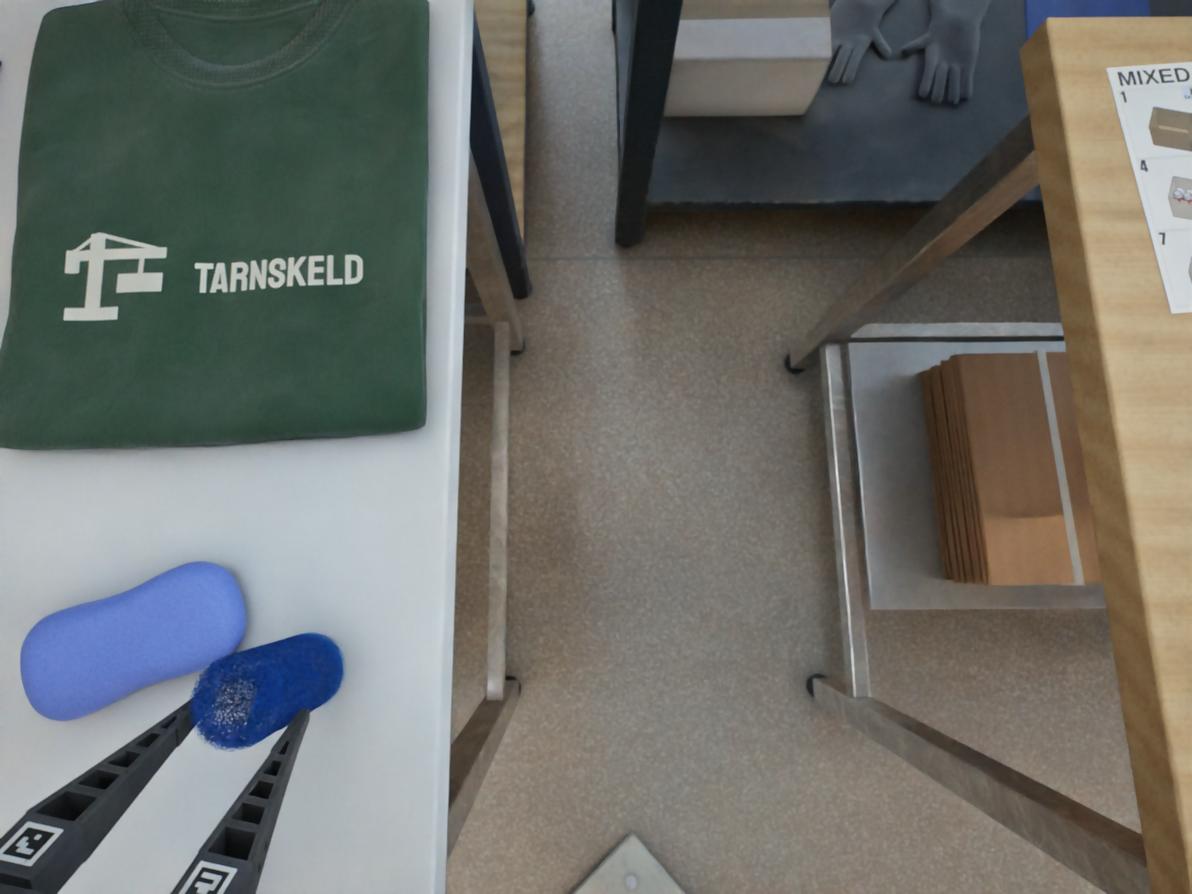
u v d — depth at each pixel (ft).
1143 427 1.438
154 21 1.526
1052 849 1.779
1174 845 1.302
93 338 1.362
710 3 3.418
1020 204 3.733
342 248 1.398
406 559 1.320
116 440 1.306
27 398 1.318
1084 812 1.775
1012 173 1.938
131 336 1.362
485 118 2.465
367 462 1.359
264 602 1.304
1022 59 1.737
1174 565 1.380
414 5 1.502
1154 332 1.481
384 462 1.359
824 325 3.443
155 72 1.494
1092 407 1.505
